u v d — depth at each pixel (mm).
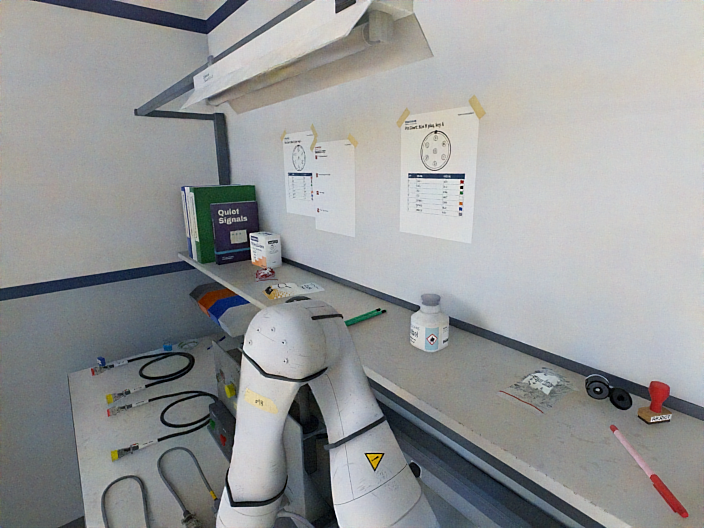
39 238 1526
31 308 1549
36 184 1492
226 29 1605
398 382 661
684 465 471
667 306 569
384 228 1030
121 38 1578
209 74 824
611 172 598
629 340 615
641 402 596
